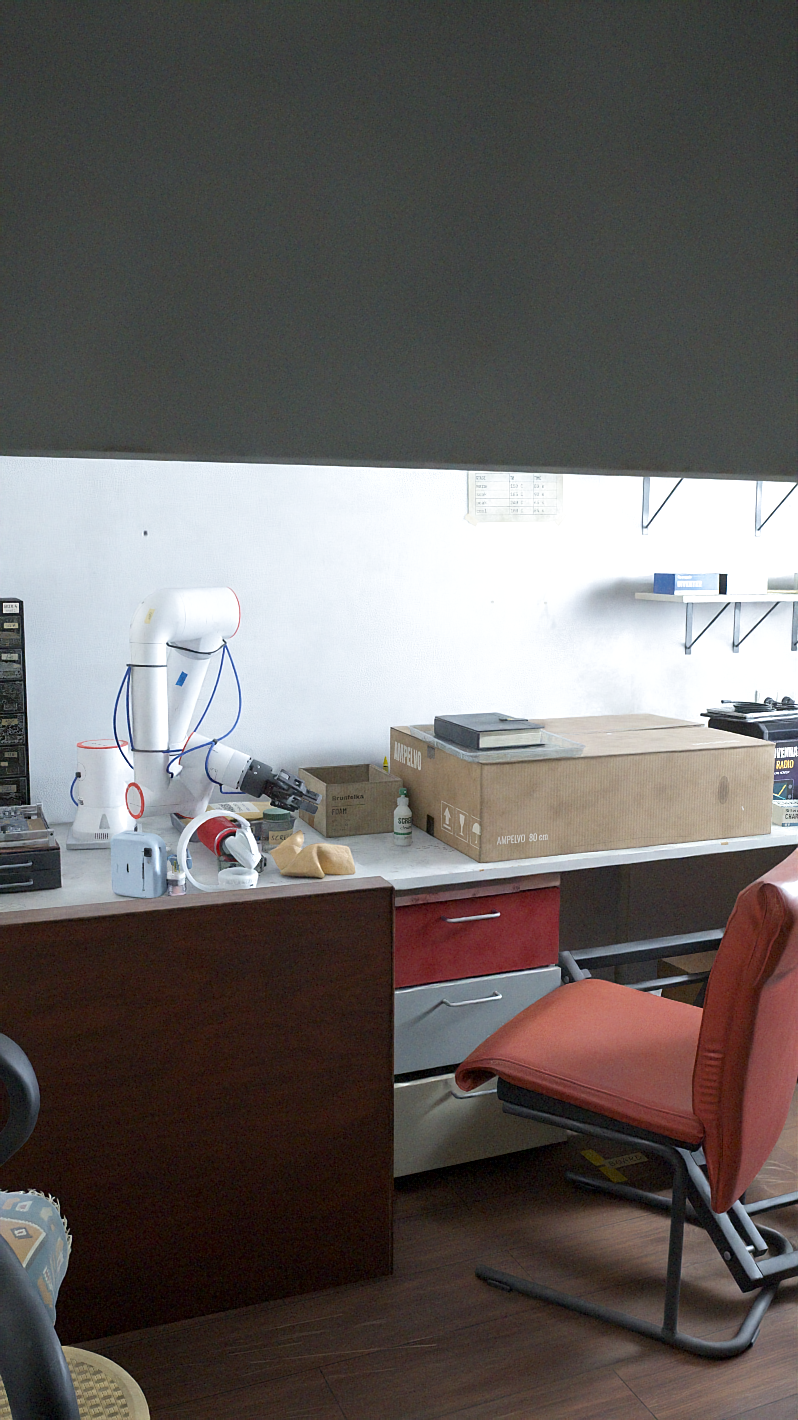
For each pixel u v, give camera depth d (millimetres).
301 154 180
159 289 174
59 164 167
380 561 3230
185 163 173
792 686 3834
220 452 181
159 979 2116
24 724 2755
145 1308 2186
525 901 2745
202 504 3024
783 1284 2334
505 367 197
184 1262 2202
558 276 199
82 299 170
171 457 186
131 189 171
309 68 178
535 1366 2097
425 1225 2542
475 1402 2006
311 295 183
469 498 3306
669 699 3654
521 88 192
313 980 2223
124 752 2747
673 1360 2112
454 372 194
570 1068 2206
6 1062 1815
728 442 216
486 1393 2028
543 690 3477
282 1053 2219
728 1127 2042
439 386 193
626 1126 2138
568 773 2733
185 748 2582
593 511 3467
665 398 210
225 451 181
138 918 2089
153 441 176
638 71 200
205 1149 2189
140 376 175
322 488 3141
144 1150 2147
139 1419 1280
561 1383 2053
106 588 2957
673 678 3650
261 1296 2268
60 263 168
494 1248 2458
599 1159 2821
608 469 209
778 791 3180
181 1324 2206
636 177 202
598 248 201
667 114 203
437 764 2876
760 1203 2395
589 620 3508
